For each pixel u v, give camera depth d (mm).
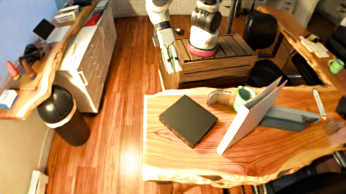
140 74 2110
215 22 823
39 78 1002
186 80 1024
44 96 949
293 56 1704
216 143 731
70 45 1423
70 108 1200
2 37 941
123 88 1966
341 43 1331
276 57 2375
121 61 2275
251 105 532
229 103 870
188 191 1262
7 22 972
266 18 1309
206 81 1068
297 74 2141
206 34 885
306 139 708
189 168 663
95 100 1626
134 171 1372
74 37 1511
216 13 793
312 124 761
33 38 1346
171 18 3071
